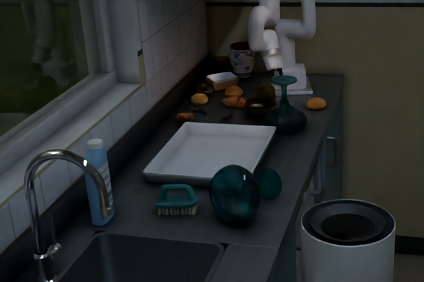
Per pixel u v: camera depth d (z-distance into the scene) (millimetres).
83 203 2022
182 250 1833
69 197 1938
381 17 2898
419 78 2951
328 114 2598
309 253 1714
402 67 2954
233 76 2962
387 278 1713
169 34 2674
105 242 1891
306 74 3063
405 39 2904
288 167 2194
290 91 2827
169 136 2495
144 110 2471
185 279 1868
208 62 3130
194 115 2676
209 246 1803
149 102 2513
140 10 2389
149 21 2473
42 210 1829
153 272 1890
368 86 3029
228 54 3160
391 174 3158
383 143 3112
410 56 2926
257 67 3144
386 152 3124
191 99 2791
